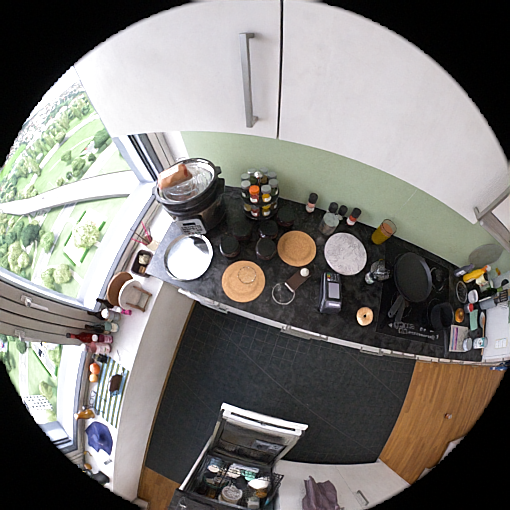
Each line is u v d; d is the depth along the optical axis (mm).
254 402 1428
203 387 1483
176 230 1009
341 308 834
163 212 1317
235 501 571
